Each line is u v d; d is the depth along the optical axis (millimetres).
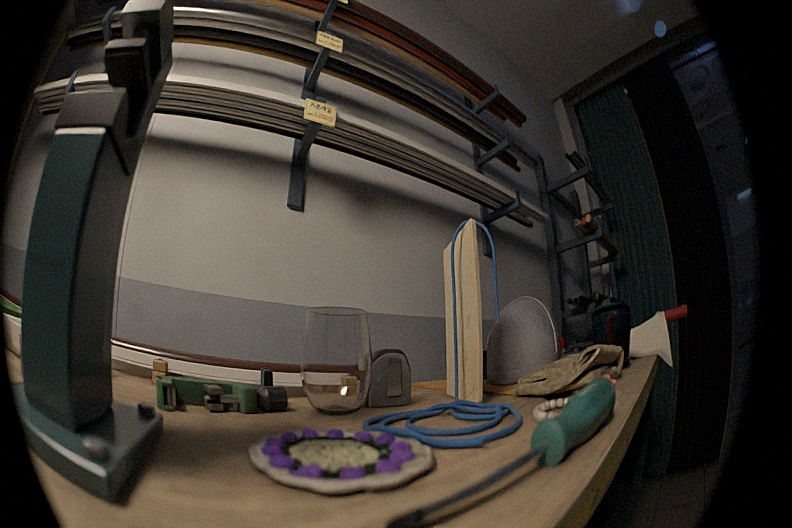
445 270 519
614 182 1617
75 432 54
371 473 143
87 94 72
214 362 424
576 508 83
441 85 1094
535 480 113
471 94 1050
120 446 74
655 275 1260
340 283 722
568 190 1679
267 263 637
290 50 637
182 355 396
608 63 1343
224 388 289
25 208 218
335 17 757
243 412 274
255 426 233
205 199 578
